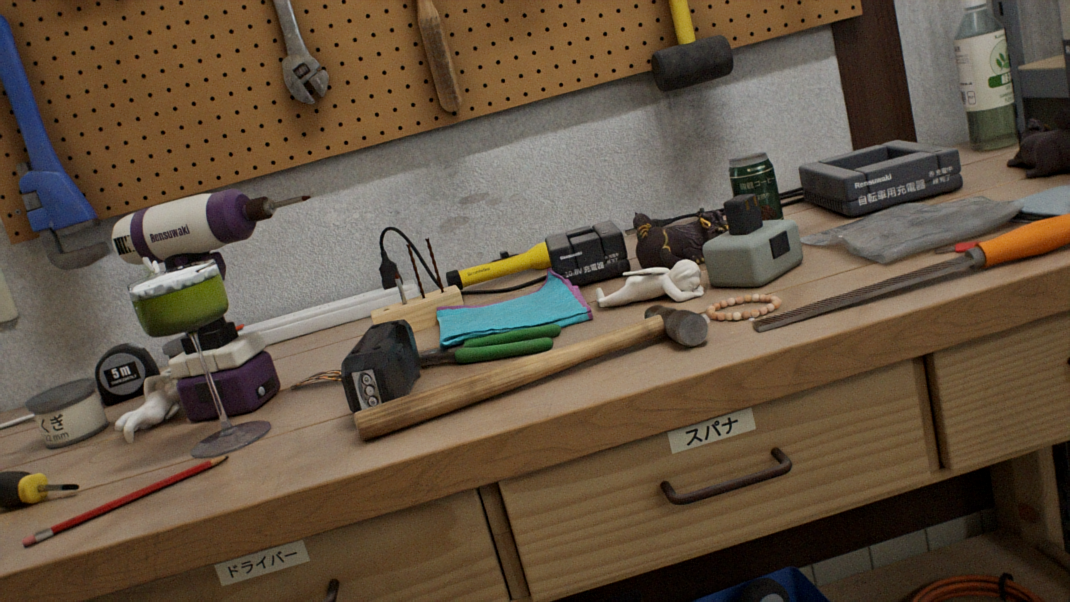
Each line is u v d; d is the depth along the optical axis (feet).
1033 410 2.649
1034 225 2.567
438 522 2.496
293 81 3.914
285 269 4.231
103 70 3.889
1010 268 2.544
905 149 3.765
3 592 2.296
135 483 2.707
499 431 2.370
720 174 4.386
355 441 2.570
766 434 2.560
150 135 3.967
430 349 3.139
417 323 3.613
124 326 4.195
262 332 4.057
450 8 4.009
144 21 3.869
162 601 2.448
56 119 3.906
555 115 4.235
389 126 4.082
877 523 4.864
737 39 4.188
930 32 4.366
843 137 4.421
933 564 4.666
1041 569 4.401
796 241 3.087
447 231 4.285
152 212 3.022
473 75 4.080
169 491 2.564
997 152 4.036
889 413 2.593
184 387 3.124
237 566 2.452
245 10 3.909
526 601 2.639
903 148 3.787
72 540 2.388
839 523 4.836
